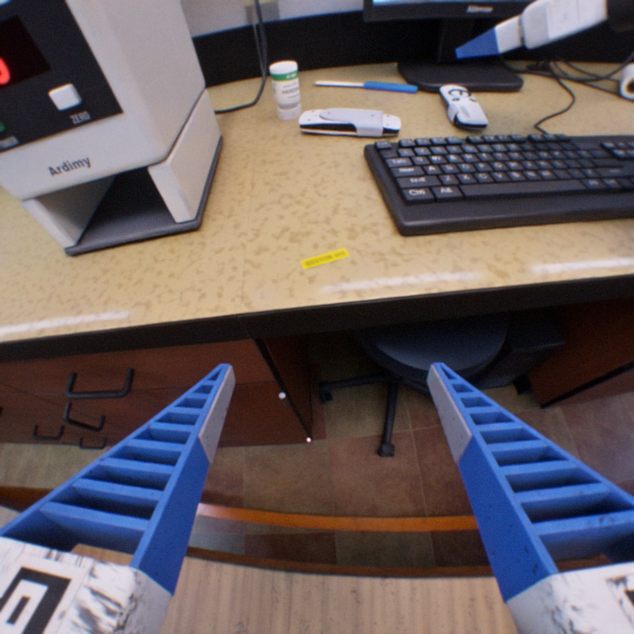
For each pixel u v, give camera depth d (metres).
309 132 0.373
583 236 0.229
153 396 0.431
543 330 0.729
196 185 0.274
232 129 0.409
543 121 0.352
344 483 0.917
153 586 0.052
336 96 0.442
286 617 0.227
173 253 0.270
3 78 0.142
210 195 0.315
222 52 0.502
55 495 0.061
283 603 0.234
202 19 0.462
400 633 0.211
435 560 0.758
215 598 0.240
